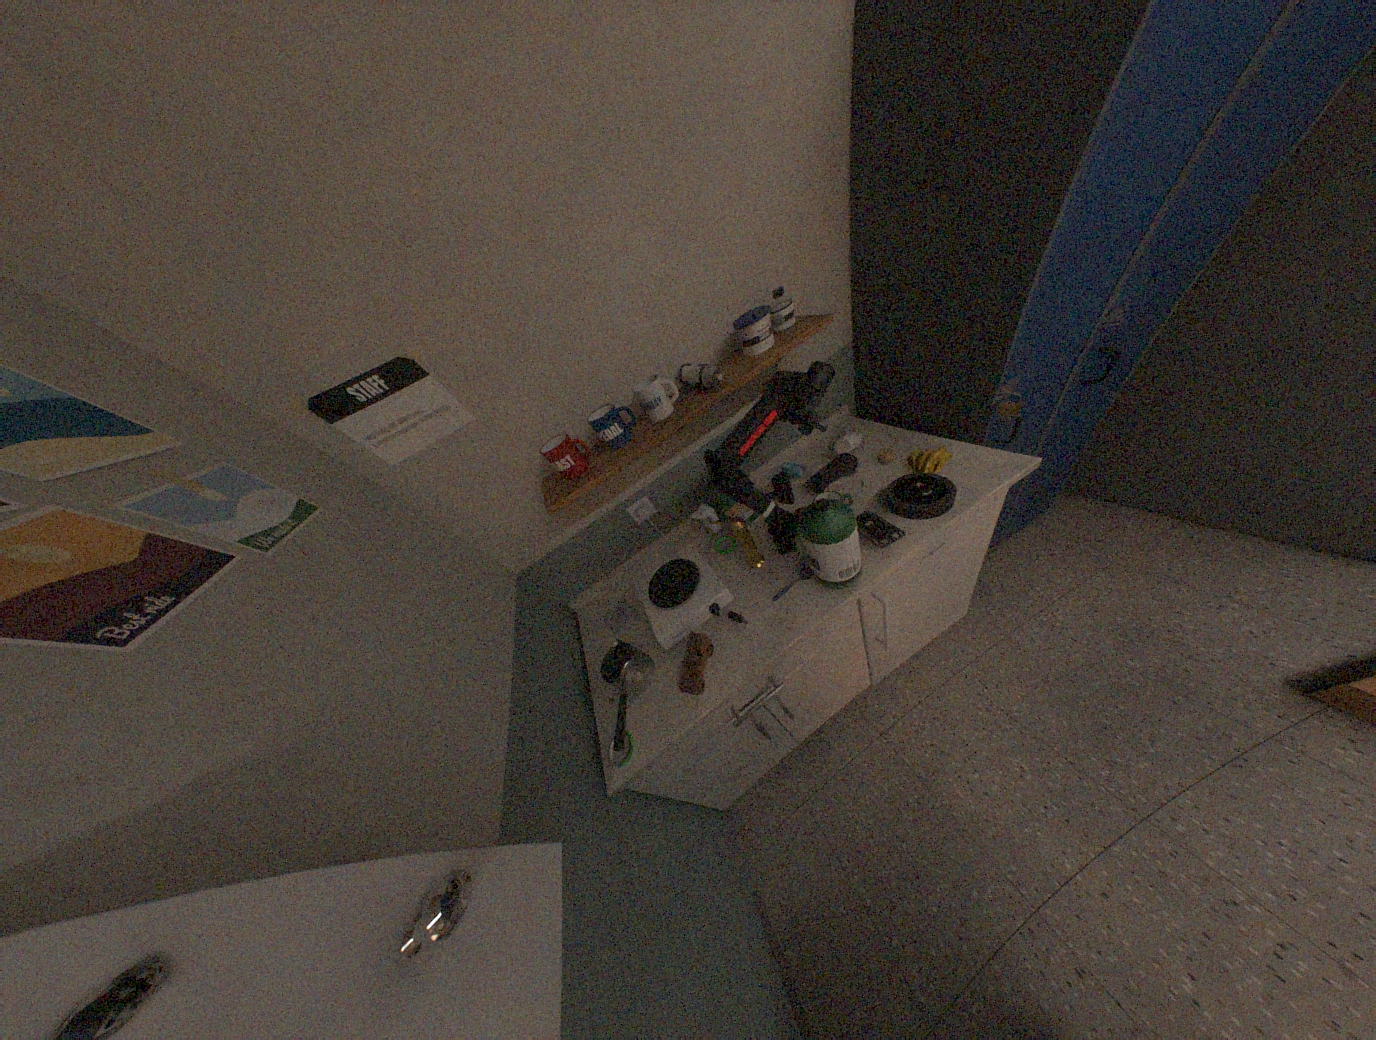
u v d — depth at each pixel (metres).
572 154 0.642
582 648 1.070
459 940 0.295
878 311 0.997
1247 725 1.063
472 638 0.683
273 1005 0.225
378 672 0.497
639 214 0.719
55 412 0.449
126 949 0.206
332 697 0.440
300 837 0.364
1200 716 1.089
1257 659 1.134
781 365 1.055
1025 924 0.966
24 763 0.305
